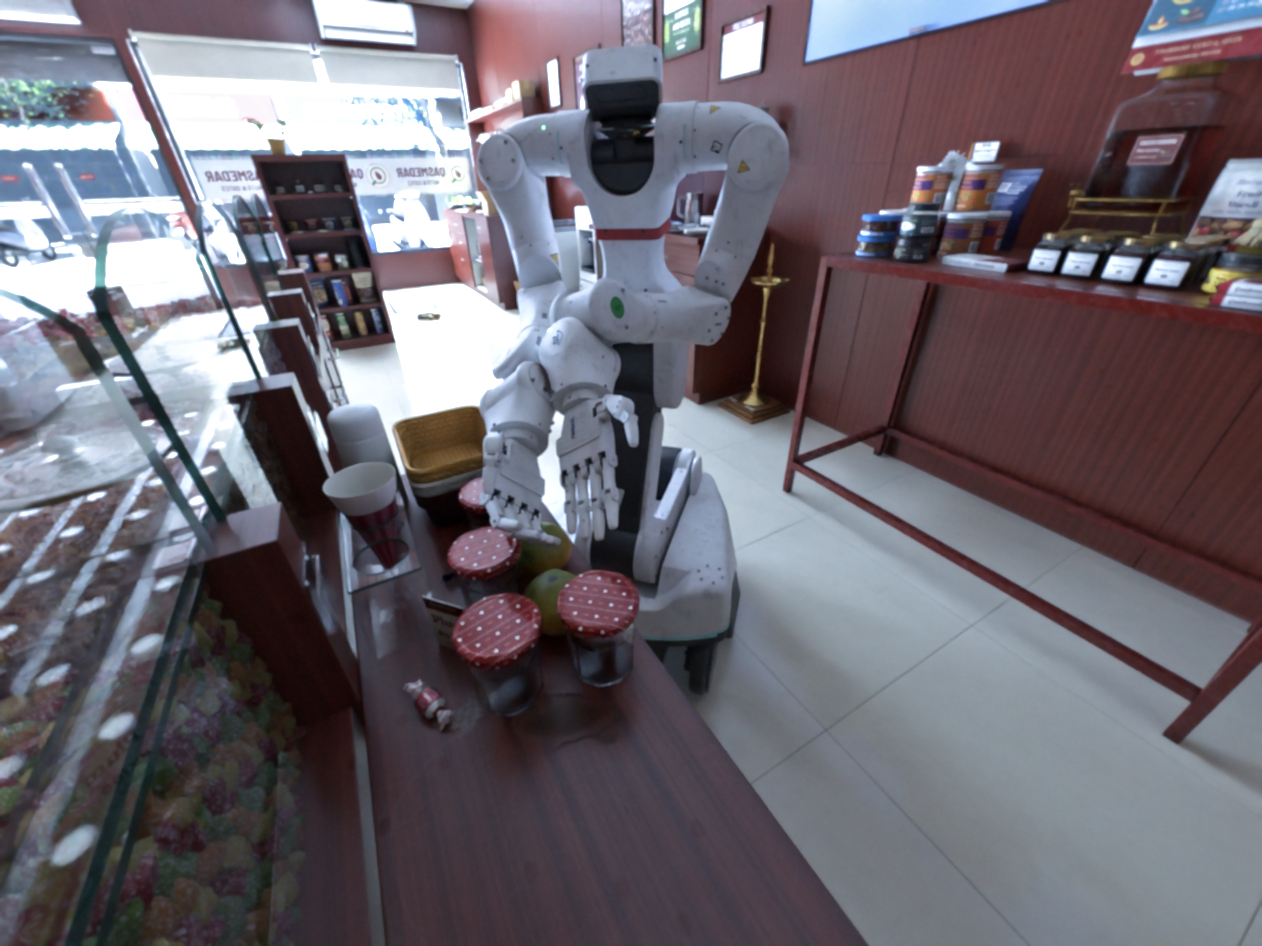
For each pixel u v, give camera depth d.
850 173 2.074
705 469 2.220
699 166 0.816
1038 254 1.194
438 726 0.478
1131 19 1.291
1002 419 1.822
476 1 5.049
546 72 4.159
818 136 2.154
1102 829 0.982
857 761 1.107
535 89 4.426
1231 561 1.403
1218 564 1.401
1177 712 1.186
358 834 0.404
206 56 4.567
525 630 0.459
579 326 0.622
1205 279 1.076
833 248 2.241
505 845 0.394
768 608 1.503
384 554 0.627
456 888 0.371
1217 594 1.447
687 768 0.442
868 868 0.937
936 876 0.924
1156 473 1.492
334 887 0.374
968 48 1.608
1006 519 1.850
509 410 0.608
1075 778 1.065
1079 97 1.415
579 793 0.426
